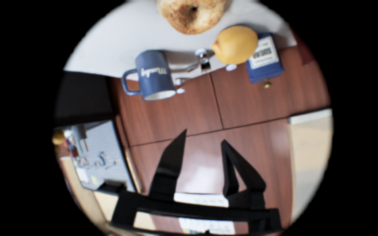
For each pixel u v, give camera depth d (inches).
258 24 8.81
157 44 8.99
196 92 21.40
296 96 15.86
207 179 23.42
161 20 6.66
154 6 5.46
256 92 17.86
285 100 16.53
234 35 7.93
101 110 25.54
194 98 21.71
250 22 8.45
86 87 23.09
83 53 6.97
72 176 60.50
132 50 8.80
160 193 3.44
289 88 16.06
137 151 29.39
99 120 24.62
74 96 20.63
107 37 6.56
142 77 9.53
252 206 4.12
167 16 5.45
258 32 10.10
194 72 17.55
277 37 11.41
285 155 17.65
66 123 18.68
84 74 22.88
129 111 28.22
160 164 3.66
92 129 32.30
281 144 17.67
